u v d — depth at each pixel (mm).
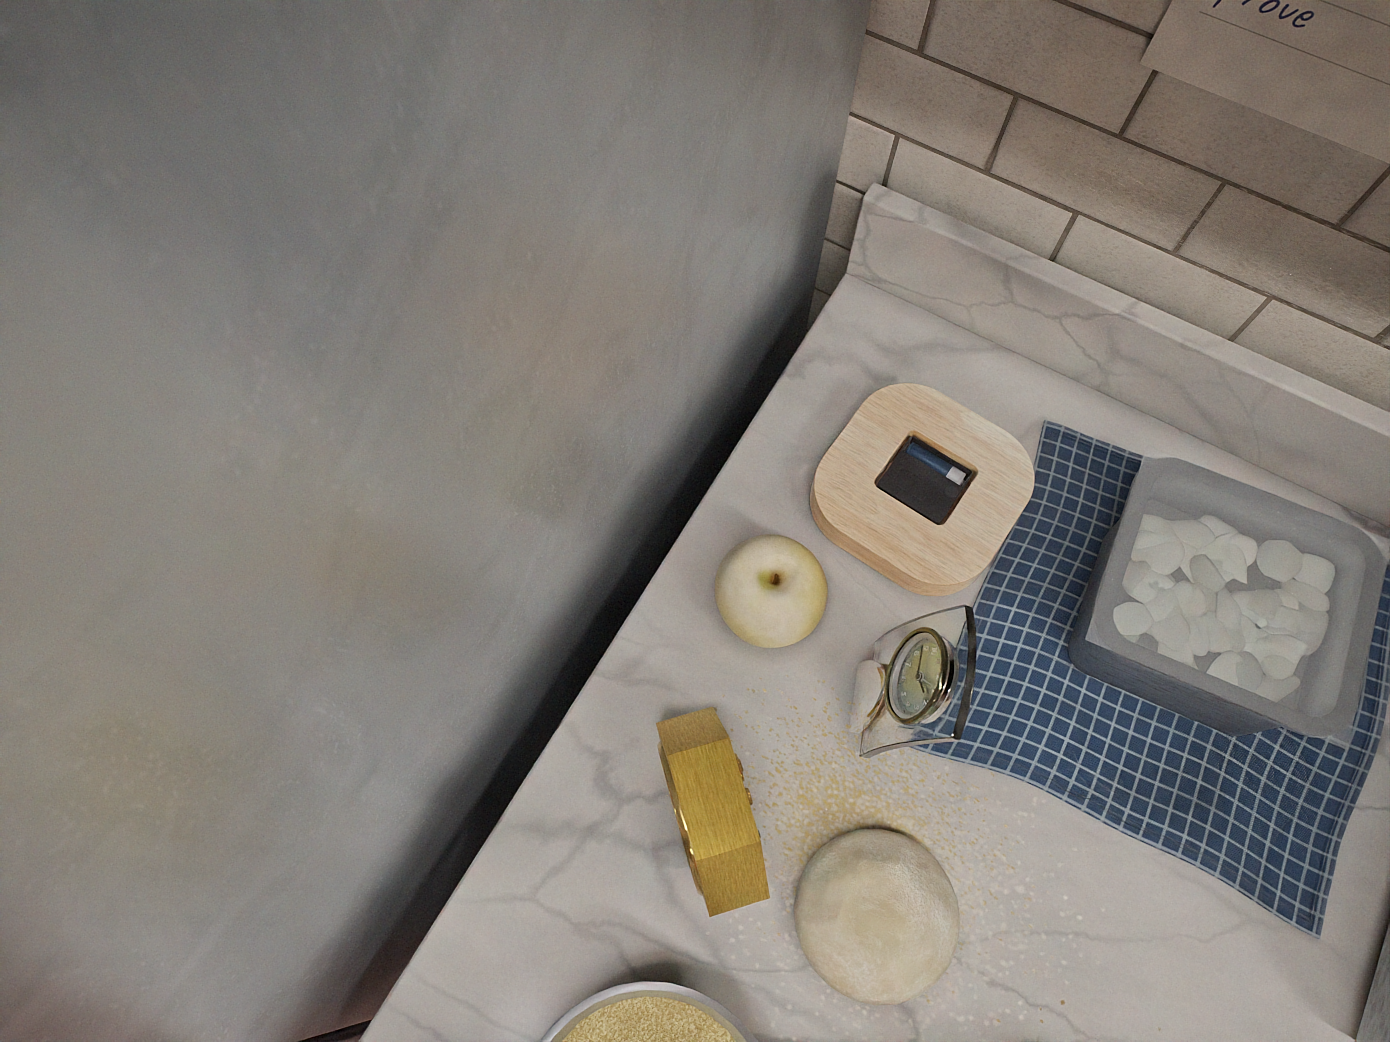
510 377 436
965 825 699
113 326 230
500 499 495
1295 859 689
